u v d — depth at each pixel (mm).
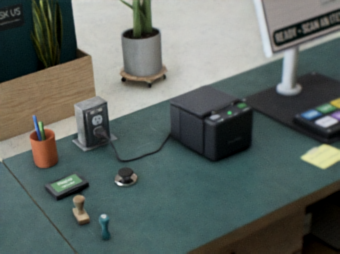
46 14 3564
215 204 1384
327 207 1879
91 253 1288
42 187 1548
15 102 3563
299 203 1370
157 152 1627
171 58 4456
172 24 5145
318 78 1884
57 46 3512
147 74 3990
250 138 1571
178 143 1655
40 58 3648
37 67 3767
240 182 1449
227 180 1464
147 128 1757
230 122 1502
